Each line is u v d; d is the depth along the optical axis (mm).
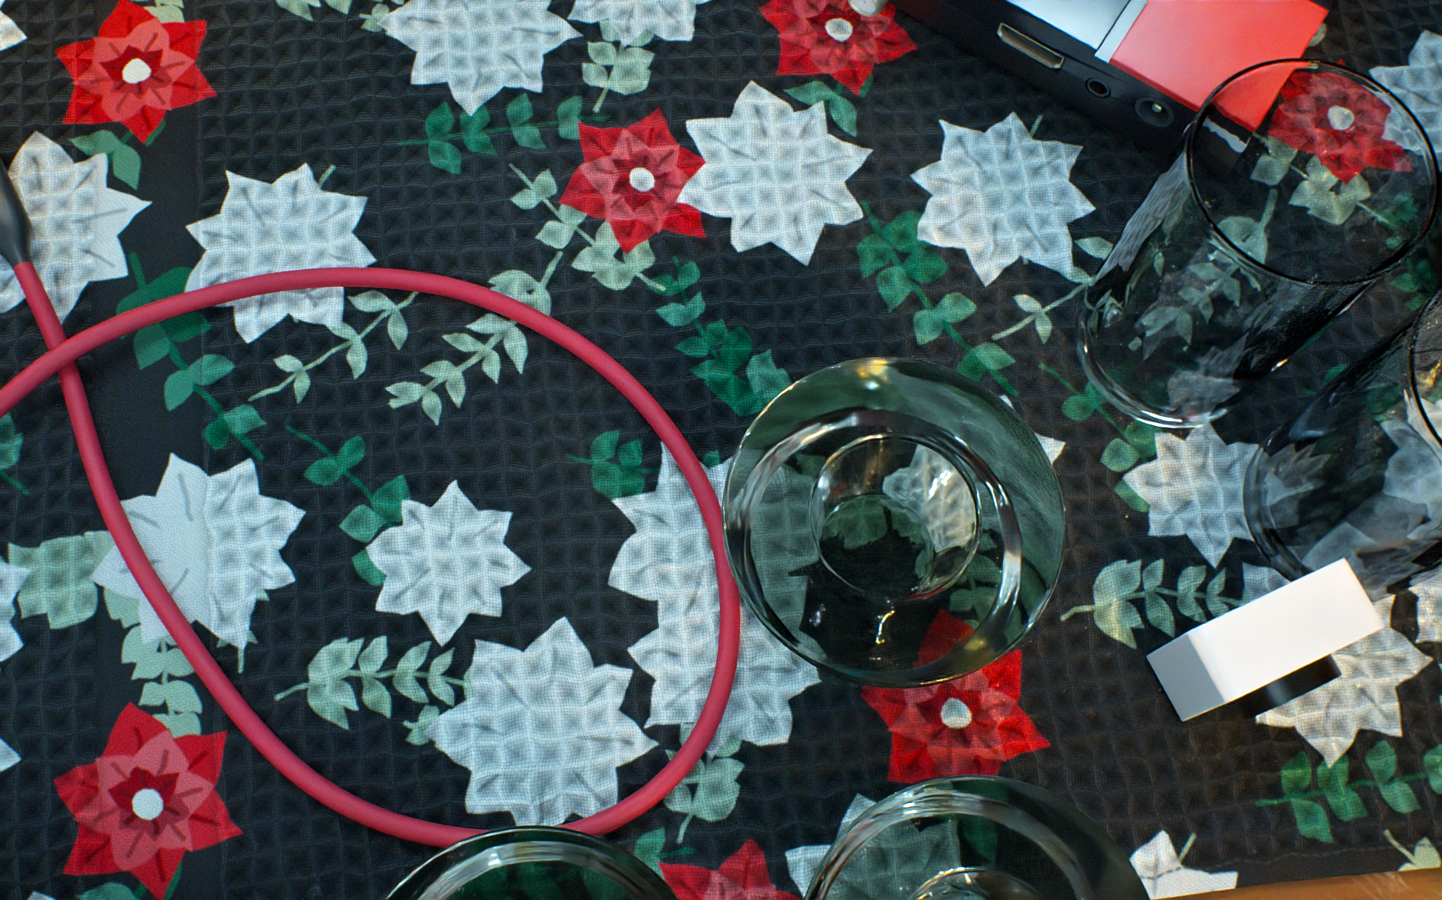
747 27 502
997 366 468
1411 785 434
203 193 478
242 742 428
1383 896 427
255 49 494
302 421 457
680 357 466
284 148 484
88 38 493
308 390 460
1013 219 484
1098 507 456
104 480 444
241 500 449
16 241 459
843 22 503
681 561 447
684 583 445
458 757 428
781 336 469
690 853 422
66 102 486
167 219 475
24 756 425
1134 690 439
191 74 491
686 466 450
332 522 448
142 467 451
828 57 499
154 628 437
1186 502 457
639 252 476
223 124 486
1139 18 465
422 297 470
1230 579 449
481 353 465
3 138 482
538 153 486
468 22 499
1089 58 467
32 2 497
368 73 493
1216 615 446
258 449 454
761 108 493
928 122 493
